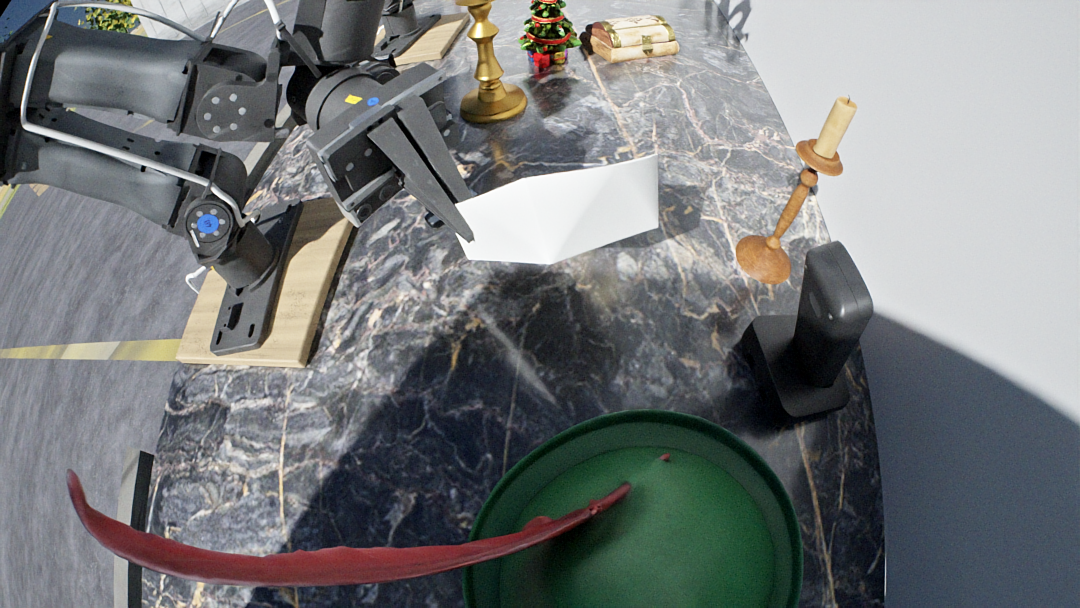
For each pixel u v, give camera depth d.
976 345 0.202
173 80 0.135
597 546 0.188
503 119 0.455
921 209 0.248
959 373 0.220
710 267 0.378
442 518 0.295
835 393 0.310
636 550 0.181
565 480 0.267
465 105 0.452
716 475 0.263
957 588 0.190
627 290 0.366
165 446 0.300
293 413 0.319
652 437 0.316
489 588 0.275
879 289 0.319
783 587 0.273
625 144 0.440
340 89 0.215
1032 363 0.151
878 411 0.320
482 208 0.233
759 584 0.212
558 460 0.308
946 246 0.226
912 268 0.270
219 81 0.162
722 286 0.371
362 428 0.317
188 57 0.134
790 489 0.306
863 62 0.275
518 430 0.320
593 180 0.205
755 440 0.320
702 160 0.435
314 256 0.363
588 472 0.260
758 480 0.305
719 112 0.477
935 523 0.229
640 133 0.449
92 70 0.076
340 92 0.215
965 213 0.199
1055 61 0.075
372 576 0.122
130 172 0.163
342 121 0.205
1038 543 0.130
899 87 0.236
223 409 0.318
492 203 0.223
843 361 0.255
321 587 0.269
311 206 0.389
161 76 0.126
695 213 0.402
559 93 0.481
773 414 0.307
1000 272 0.174
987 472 0.185
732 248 0.387
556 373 0.337
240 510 0.285
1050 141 0.106
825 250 0.195
